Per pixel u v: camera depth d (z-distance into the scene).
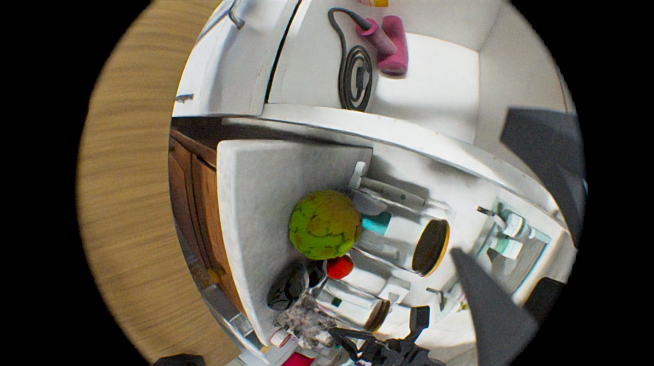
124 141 0.053
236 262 0.112
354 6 0.149
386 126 0.097
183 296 0.138
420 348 0.131
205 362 0.129
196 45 0.216
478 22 0.093
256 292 0.141
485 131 0.219
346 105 0.250
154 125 0.084
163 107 0.087
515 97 0.096
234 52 0.130
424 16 0.183
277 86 0.130
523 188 0.054
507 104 0.125
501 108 0.147
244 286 0.123
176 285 0.129
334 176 0.232
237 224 0.101
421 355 0.114
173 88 0.088
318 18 0.116
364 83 0.255
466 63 0.232
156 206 0.106
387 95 0.363
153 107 0.075
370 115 0.100
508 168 0.060
